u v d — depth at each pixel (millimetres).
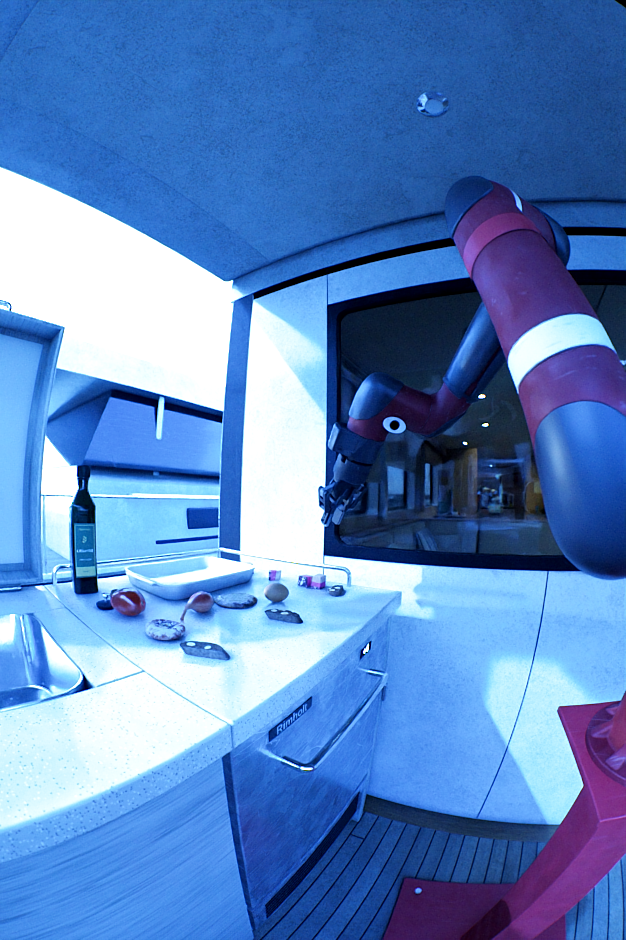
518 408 2531
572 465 191
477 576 795
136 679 337
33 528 614
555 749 577
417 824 682
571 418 190
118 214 840
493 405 2537
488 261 255
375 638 688
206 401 3839
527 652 691
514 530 2929
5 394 573
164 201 824
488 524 3095
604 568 176
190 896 186
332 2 180
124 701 286
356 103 471
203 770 259
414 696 846
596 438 174
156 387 3228
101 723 237
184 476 3796
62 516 2733
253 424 1232
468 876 406
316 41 291
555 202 637
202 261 1200
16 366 587
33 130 373
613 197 488
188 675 369
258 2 179
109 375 2751
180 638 481
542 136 412
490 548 3043
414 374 2035
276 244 1099
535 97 301
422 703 830
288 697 366
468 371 529
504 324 249
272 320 1219
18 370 593
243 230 1010
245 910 254
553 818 494
